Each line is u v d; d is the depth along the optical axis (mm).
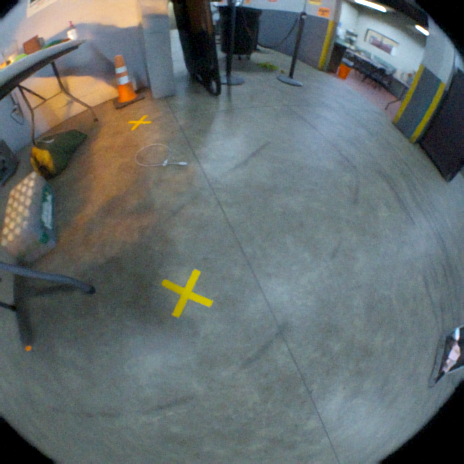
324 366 447
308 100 1384
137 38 942
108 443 209
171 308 570
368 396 317
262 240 699
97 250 655
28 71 233
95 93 1216
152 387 416
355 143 1092
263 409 377
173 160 892
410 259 637
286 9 1850
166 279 619
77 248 651
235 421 353
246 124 1067
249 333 534
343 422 270
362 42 3201
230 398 409
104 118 1158
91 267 618
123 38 883
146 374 440
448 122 718
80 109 1259
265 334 531
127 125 1074
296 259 663
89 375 395
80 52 784
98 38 764
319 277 626
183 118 1091
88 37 702
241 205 772
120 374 425
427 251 652
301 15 855
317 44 1981
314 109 1290
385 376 349
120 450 198
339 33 3275
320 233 717
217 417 364
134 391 396
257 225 729
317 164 922
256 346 510
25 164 961
